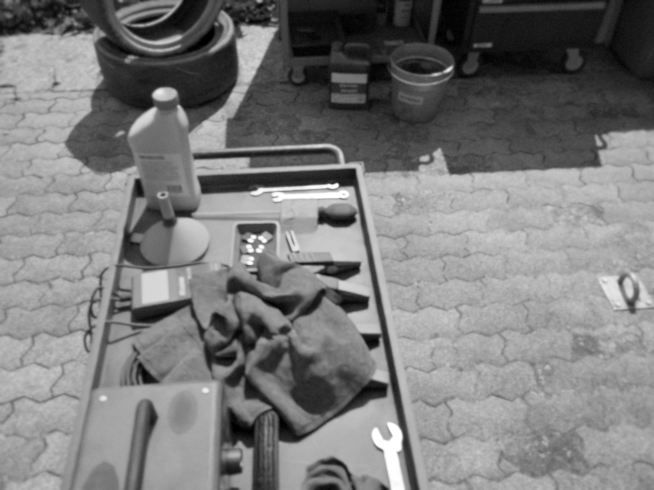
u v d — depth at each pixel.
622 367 1.768
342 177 1.158
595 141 2.545
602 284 1.983
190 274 0.950
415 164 2.423
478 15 2.604
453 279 1.998
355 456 0.776
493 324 1.869
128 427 0.667
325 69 2.937
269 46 3.086
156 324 0.903
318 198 1.124
